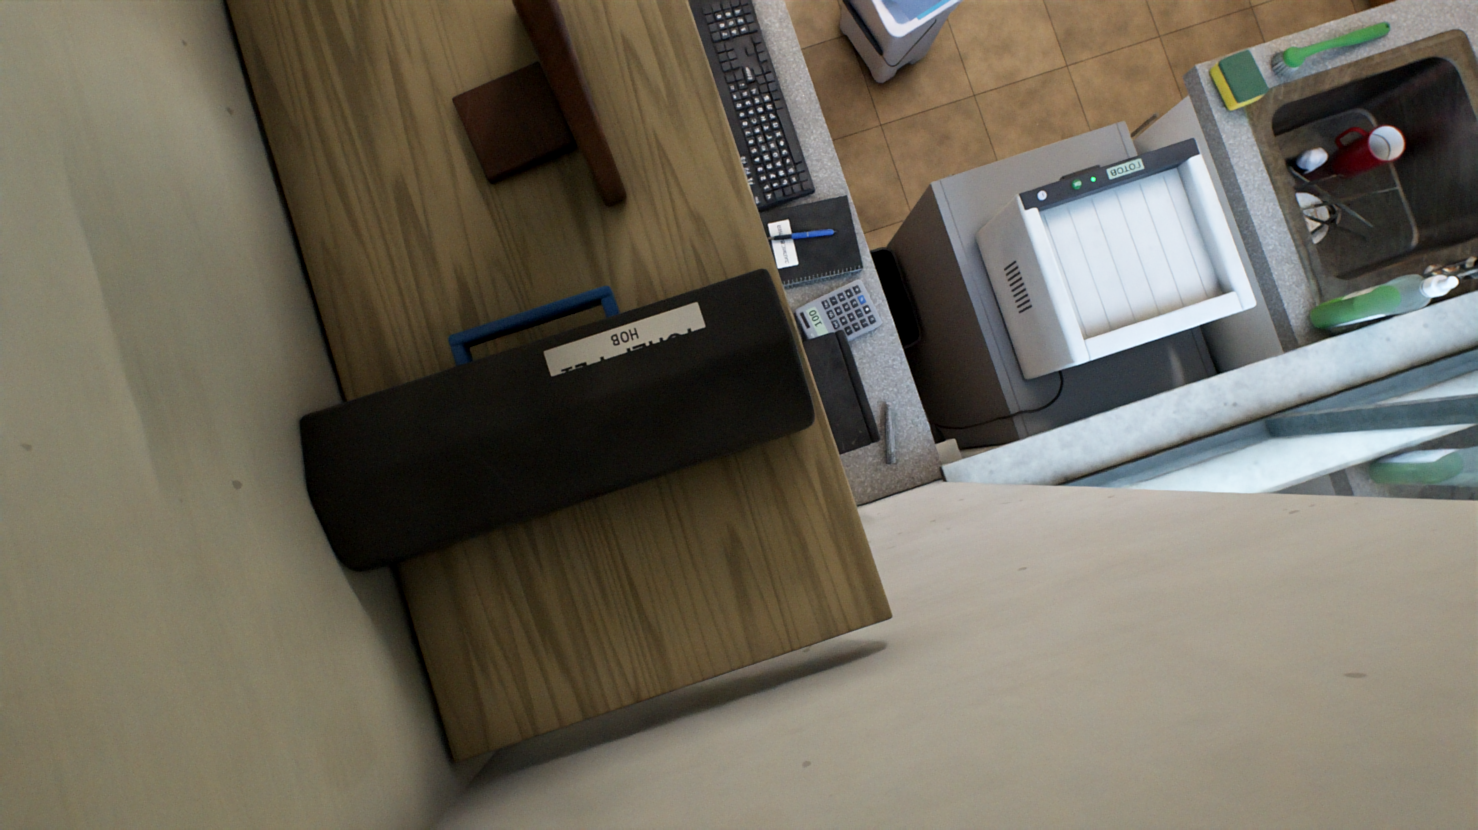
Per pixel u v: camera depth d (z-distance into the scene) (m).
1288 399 1.275
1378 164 1.448
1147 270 1.344
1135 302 1.341
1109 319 1.338
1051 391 1.534
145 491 0.272
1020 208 1.320
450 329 0.439
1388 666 0.245
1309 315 1.341
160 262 0.320
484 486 0.379
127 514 0.260
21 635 0.210
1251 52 1.368
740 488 0.435
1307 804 0.193
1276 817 0.192
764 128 1.337
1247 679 0.267
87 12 0.326
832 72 2.300
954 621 0.452
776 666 0.481
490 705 0.428
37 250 0.259
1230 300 1.309
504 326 0.399
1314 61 1.367
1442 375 1.255
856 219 1.349
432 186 0.444
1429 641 0.253
